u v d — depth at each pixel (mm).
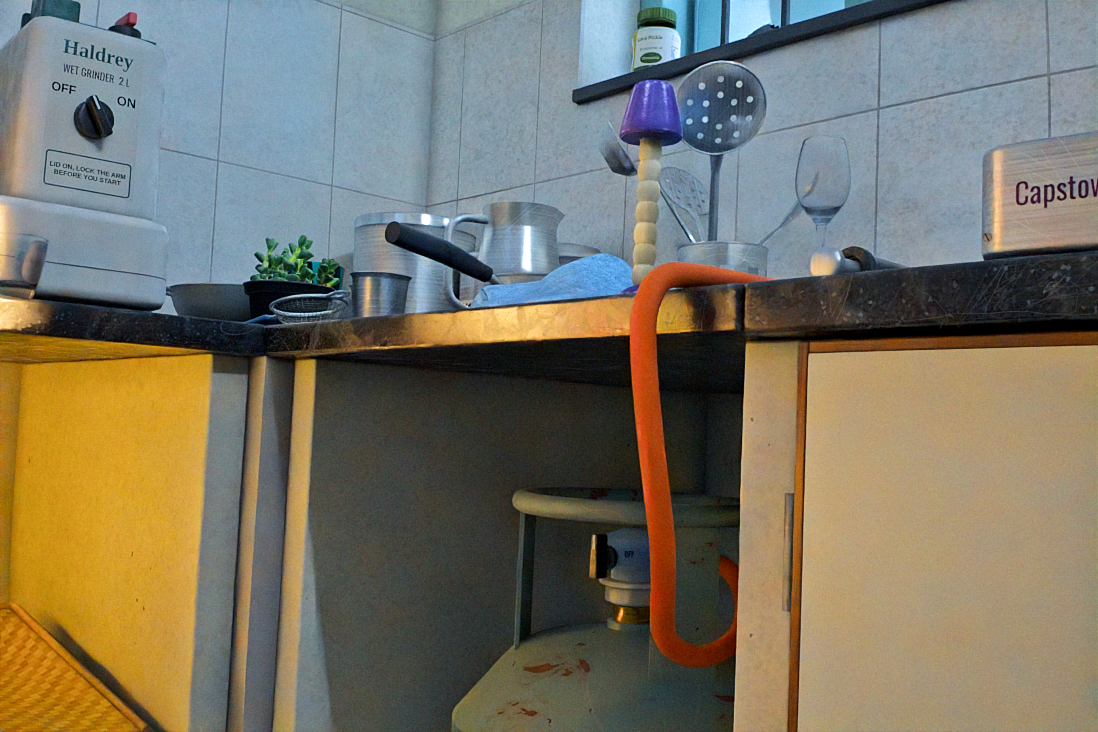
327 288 1237
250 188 1672
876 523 545
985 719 495
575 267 915
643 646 904
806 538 575
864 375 556
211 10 1632
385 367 1059
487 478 1146
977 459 508
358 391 1038
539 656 905
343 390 1027
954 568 512
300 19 1736
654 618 660
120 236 1015
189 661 998
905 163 1209
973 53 1157
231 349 993
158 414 1092
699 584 869
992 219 609
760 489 620
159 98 1076
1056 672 472
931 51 1194
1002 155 605
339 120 1783
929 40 1197
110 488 1173
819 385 576
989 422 505
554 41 1673
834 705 555
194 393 1033
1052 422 483
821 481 570
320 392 1010
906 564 531
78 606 1223
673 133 762
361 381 1040
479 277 1085
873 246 1231
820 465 571
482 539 1140
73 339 907
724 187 1399
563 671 874
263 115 1689
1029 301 483
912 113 1207
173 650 1025
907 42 1218
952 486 516
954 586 512
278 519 1023
